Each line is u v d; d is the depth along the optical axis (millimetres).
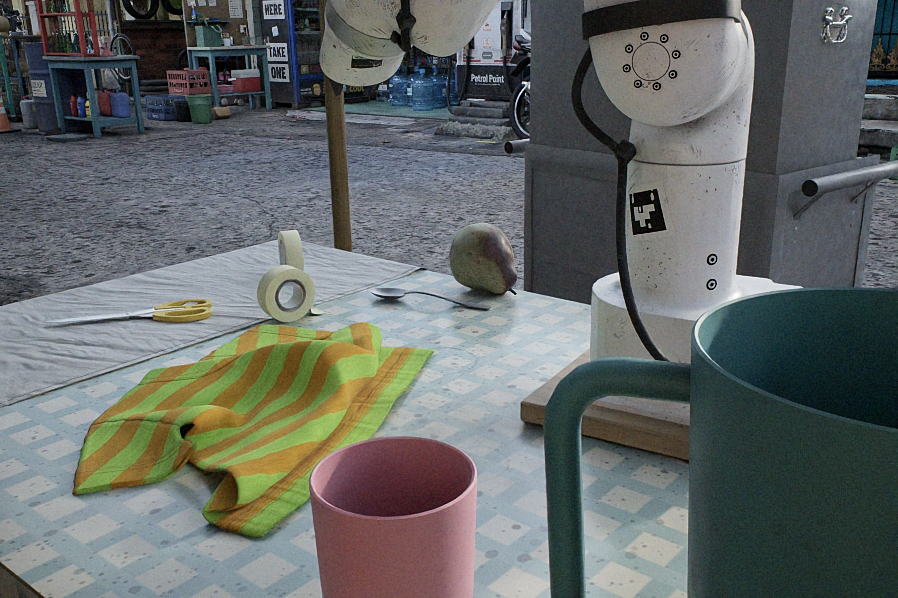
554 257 1928
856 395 321
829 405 323
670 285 605
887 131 6437
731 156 582
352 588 365
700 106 497
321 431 592
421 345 808
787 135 1464
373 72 738
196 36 10519
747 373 312
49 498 557
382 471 420
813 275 1609
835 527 220
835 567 223
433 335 834
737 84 548
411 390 709
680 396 278
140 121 8902
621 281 561
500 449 607
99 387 728
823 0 1437
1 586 496
